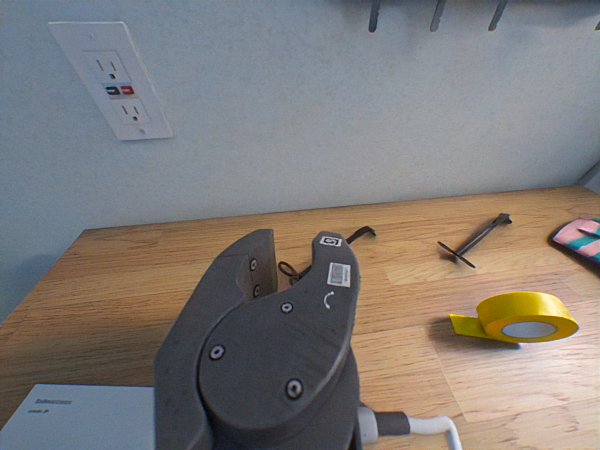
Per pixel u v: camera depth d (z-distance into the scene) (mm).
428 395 199
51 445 175
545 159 416
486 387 203
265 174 355
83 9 203
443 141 357
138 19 213
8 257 405
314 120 304
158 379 62
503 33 262
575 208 395
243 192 374
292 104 286
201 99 268
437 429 89
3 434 180
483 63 282
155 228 361
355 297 89
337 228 359
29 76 231
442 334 237
